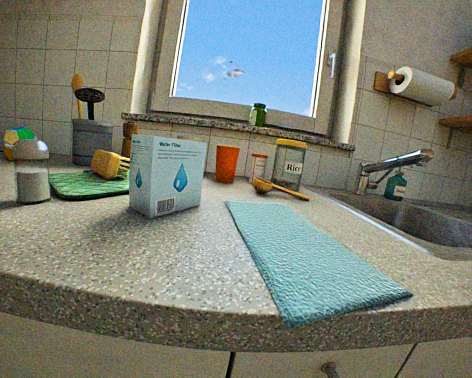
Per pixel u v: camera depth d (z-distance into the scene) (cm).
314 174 71.7
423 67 65.6
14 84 59.9
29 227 14.7
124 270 12.3
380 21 61.8
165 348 13.2
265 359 13.8
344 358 14.3
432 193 75.8
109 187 29.0
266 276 14.0
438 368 15.8
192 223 22.9
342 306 11.0
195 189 28.5
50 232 14.7
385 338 11.5
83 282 10.3
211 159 69.2
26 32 56.5
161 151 21.6
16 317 12.3
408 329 11.4
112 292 10.1
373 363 14.8
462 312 11.5
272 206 34.0
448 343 15.0
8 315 12.3
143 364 13.5
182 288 11.8
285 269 15.0
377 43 63.5
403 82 56.6
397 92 59.2
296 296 11.8
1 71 58.6
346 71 73.1
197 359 13.5
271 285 12.9
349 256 18.2
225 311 10.4
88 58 60.0
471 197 77.4
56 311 9.9
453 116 69.1
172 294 11.1
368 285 13.3
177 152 23.8
